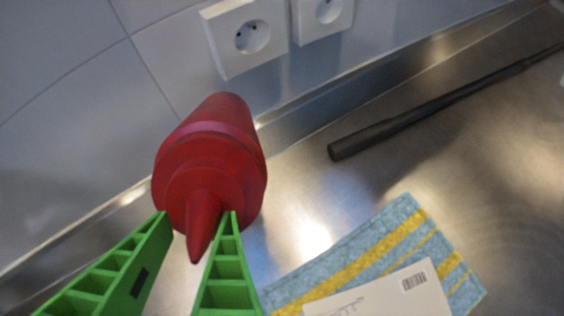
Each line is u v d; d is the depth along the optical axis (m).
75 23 0.153
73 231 0.305
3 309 0.294
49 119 0.191
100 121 0.234
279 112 0.391
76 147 0.234
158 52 0.222
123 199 0.330
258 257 0.382
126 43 0.195
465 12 0.498
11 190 0.203
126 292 0.059
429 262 0.355
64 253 0.312
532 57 0.564
